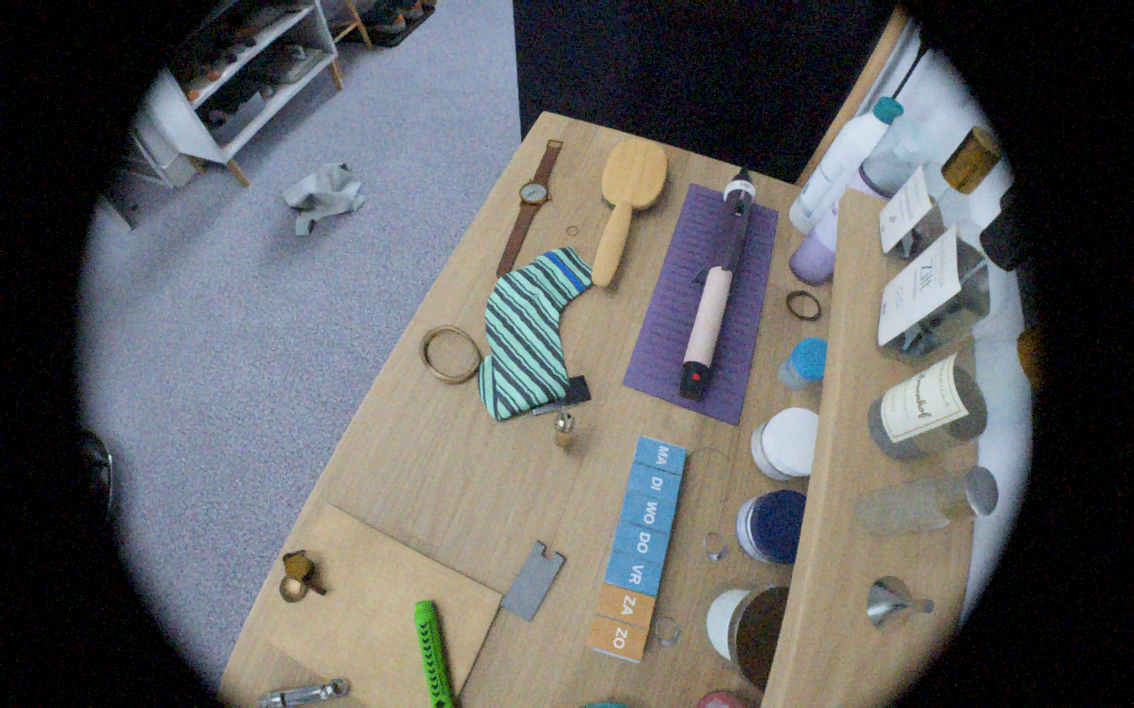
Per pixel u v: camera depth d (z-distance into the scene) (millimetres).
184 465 1091
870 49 529
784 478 370
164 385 1190
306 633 320
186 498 1053
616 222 477
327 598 333
